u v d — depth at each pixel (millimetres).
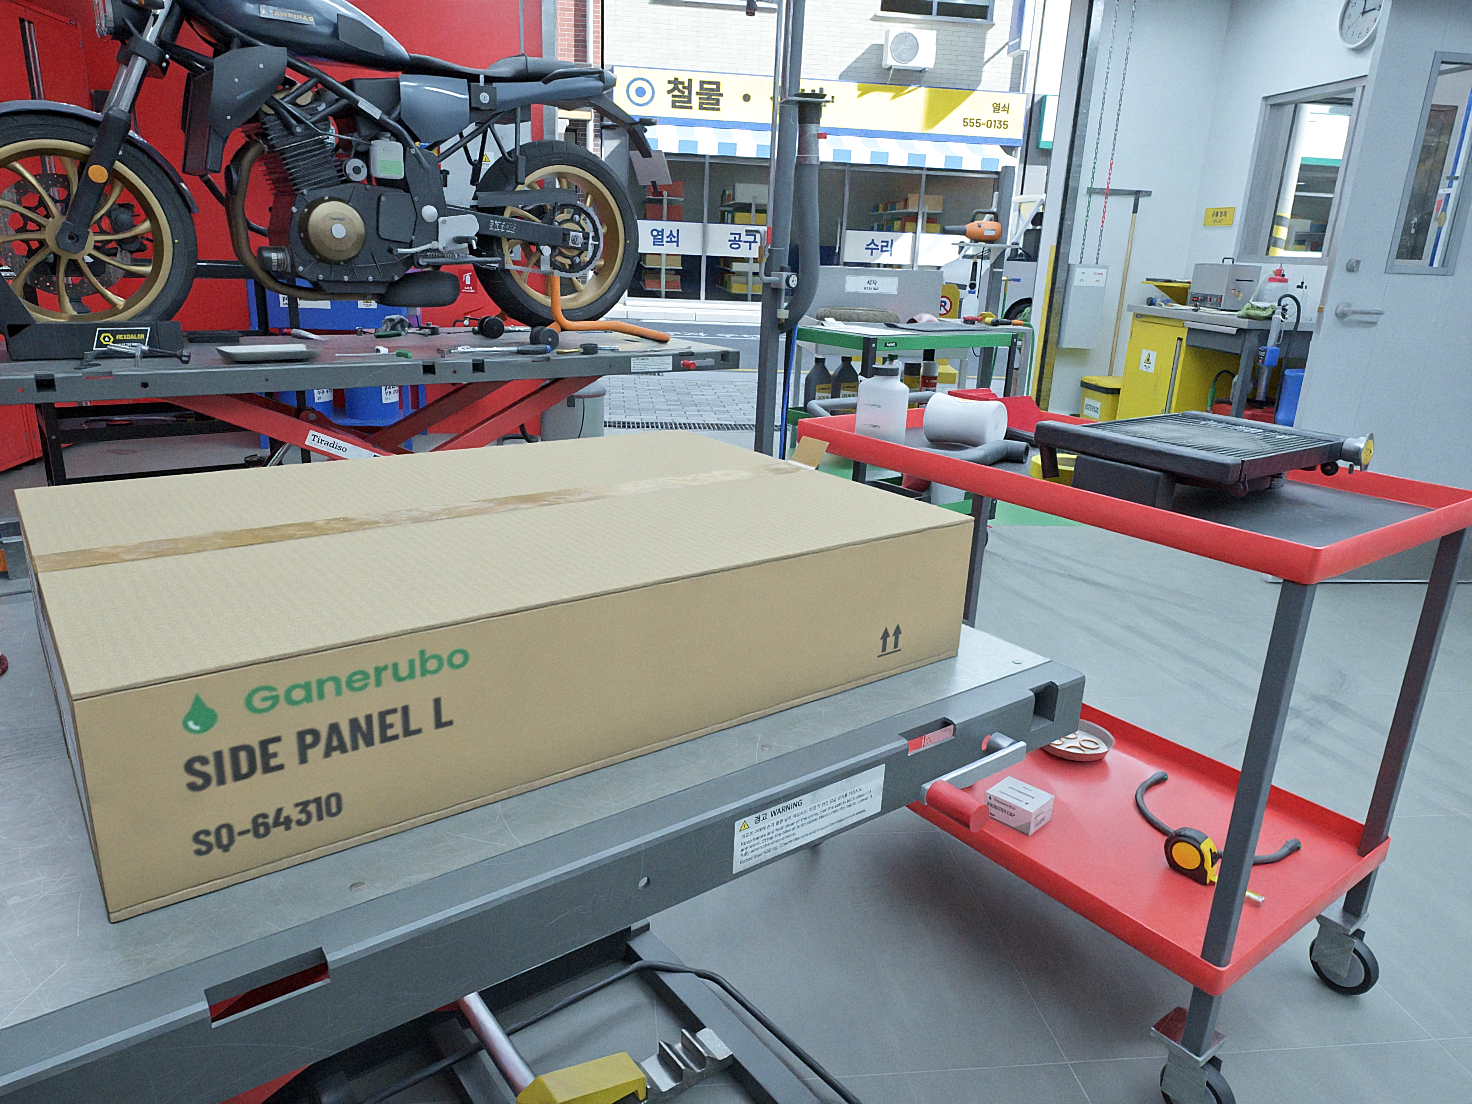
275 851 635
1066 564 3828
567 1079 1263
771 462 1196
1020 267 12671
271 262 2776
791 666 884
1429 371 3524
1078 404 6168
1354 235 3341
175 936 579
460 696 688
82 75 4950
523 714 723
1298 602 1117
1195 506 1401
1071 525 4386
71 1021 516
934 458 1505
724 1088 1387
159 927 585
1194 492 1486
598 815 719
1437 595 1443
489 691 701
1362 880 1585
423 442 5478
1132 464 1341
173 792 587
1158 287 5934
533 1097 1235
